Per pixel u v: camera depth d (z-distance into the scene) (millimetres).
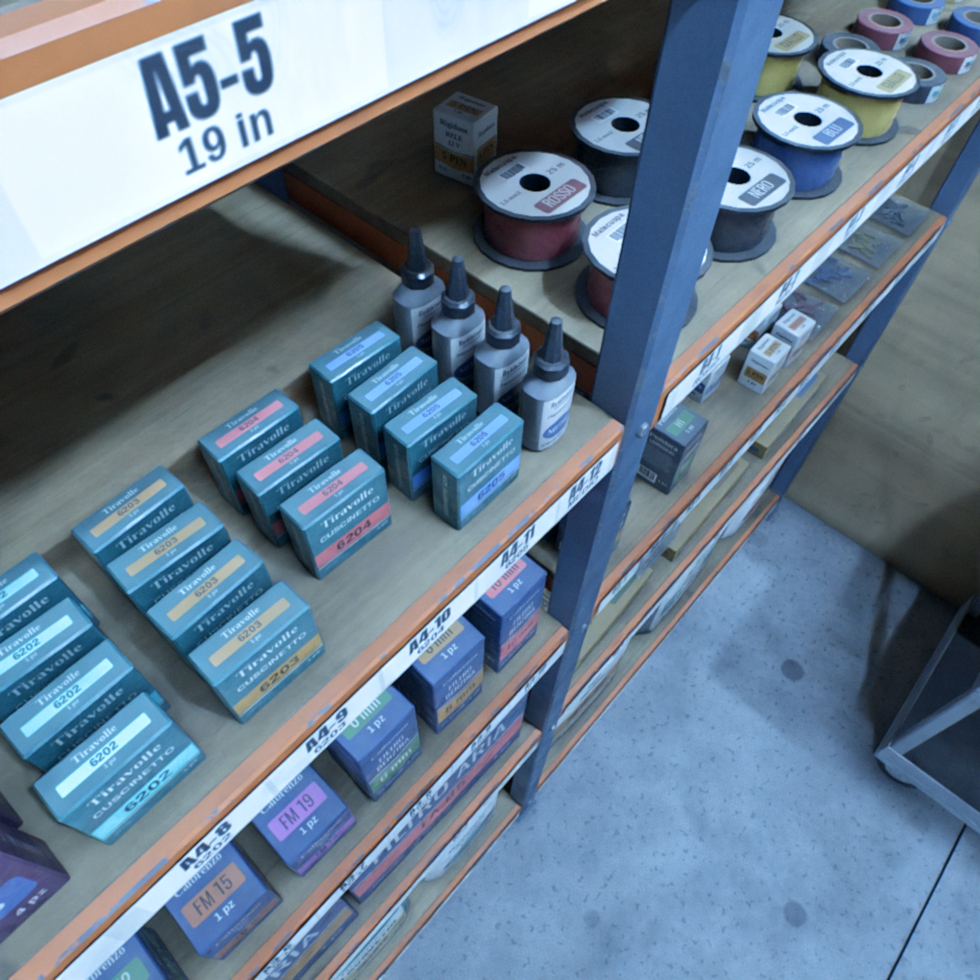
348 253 602
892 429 1632
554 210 563
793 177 597
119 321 551
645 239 400
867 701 1671
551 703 961
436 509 457
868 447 1704
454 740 710
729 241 601
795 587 1831
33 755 323
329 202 669
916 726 1354
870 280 1111
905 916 1428
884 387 1583
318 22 158
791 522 1940
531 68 782
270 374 525
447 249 608
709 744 1608
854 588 1834
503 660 734
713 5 303
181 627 355
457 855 1314
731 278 597
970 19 861
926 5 858
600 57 800
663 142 357
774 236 625
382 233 642
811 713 1652
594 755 1589
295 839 600
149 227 159
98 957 347
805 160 639
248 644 351
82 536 382
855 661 1725
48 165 134
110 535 383
